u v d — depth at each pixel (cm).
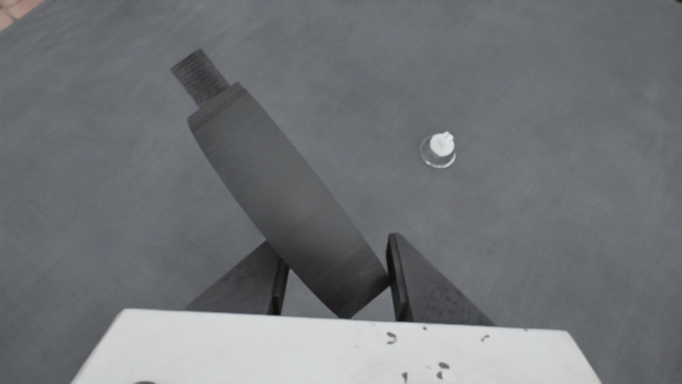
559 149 51.8
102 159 49.7
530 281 45.6
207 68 19.4
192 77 19.3
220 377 5.3
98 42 56.1
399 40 57.5
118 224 46.8
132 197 48.0
